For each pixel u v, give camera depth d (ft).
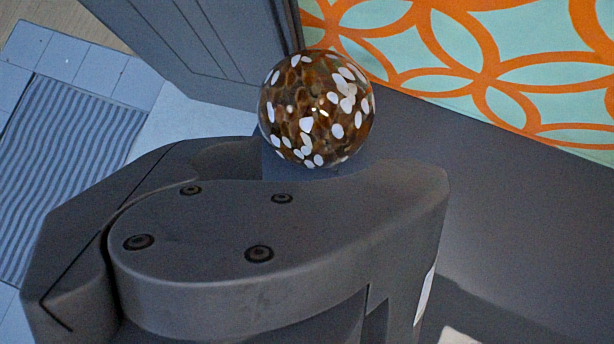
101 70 4.058
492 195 1.032
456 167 1.057
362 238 0.225
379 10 0.790
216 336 0.192
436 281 0.999
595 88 0.737
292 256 0.203
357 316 0.217
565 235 0.993
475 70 0.851
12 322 3.584
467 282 0.993
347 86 0.814
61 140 3.953
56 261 0.190
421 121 1.093
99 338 0.187
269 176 1.103
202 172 0.380
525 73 0.785
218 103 3.731
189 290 0.178
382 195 0.285
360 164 1.085
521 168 1.039
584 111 0.825
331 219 0.245
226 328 0.191
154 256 0.197
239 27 2.072
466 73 0.878
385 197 0.282
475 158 1.057
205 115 3.833
